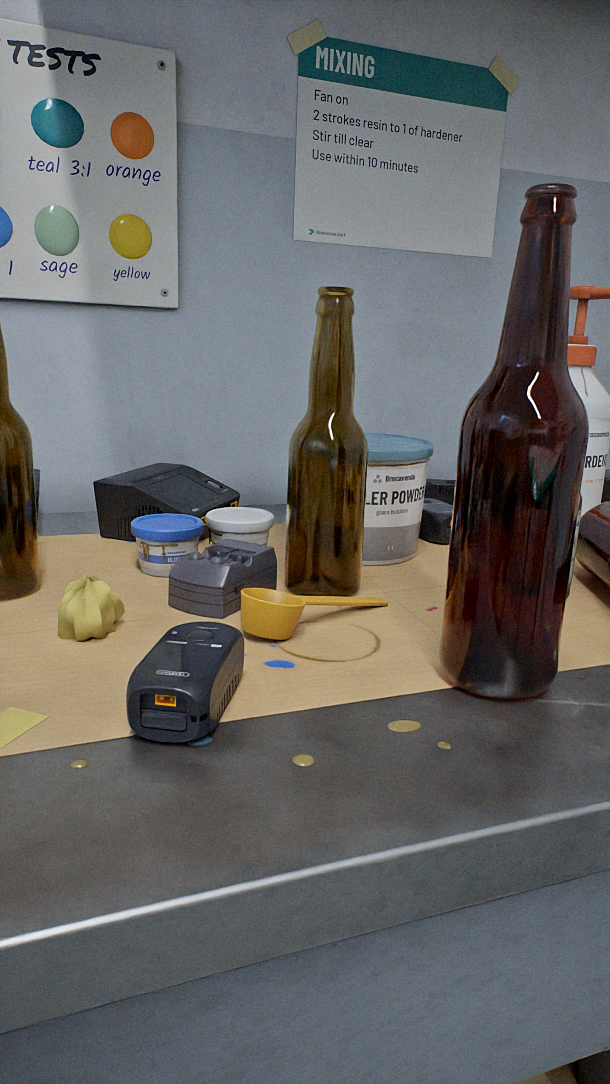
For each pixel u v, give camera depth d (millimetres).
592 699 427
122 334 793
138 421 822
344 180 835
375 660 466
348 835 300
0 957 242
